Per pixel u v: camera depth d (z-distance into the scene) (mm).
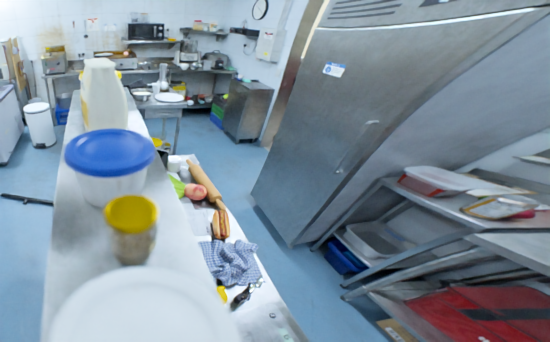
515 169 1108
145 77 3907
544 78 850
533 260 787
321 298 1376
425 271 1002
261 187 1959
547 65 813
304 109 1389
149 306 192
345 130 1120
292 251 1704
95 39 3408
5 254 1749
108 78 466
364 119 1017
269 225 1953
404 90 869
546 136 1053
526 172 1091
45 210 2176
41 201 2214
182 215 429
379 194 1319
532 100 917
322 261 1604
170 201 461
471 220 914
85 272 334
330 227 1535
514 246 821
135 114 813
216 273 745
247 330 571
